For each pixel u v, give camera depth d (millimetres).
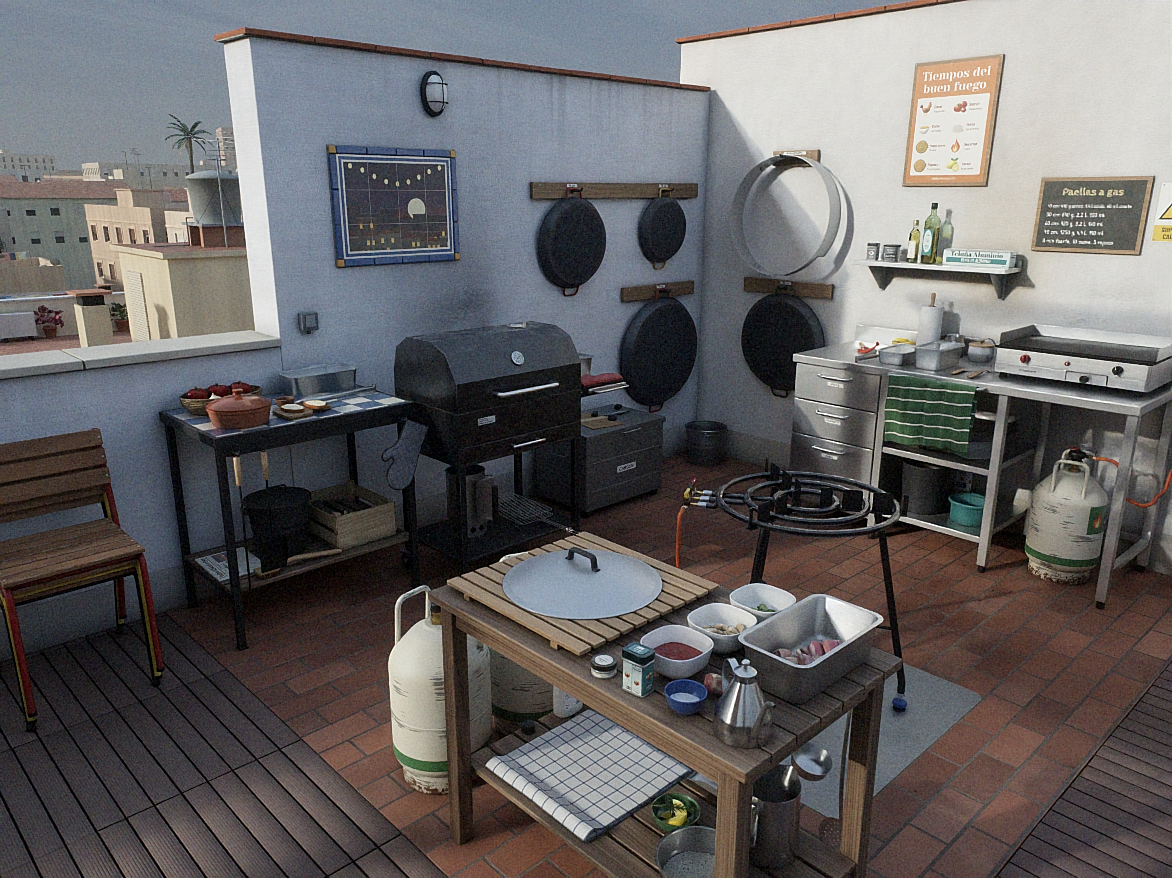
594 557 2202
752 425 5713
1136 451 4146
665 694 1733
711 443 5647
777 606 2130
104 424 3447
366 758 2790
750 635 1850
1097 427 4244
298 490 3748
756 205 5378
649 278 5428
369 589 3949
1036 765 2780
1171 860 2406
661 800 2216
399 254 4175
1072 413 4311
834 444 4572
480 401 3675
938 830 2495
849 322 5074
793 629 1964
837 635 2003
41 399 3284
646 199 5270
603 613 2074
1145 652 3460
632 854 2103
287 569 3574
